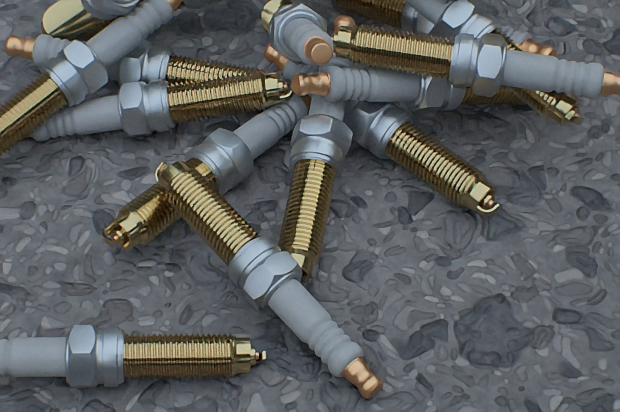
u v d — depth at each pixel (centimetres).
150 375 37.8
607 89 41.0
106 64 43.2
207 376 38.1
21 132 42.3
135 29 43.4
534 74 40.9
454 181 41.4
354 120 42.5
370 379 37.7
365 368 37.8
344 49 41.3
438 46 41.1
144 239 40.3
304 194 40.5
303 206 40.4
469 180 41.2
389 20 45.8
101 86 43.0
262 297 38.5
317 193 40.6
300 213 40.3
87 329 37.7
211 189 39.9
